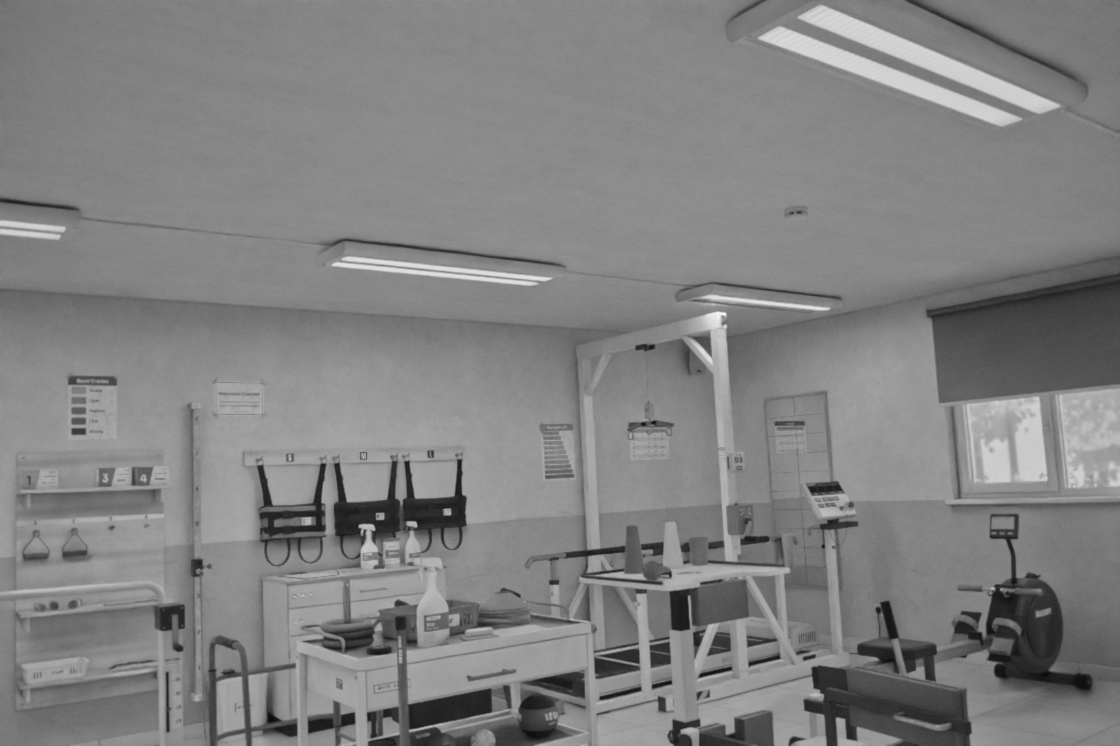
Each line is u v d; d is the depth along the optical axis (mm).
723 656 6096
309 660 2978
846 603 6966
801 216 4123
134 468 5082
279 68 2528
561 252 4761
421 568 2866
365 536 5967
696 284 5734
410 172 3432
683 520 7595
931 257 5281
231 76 2560
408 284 5336
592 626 3193
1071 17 2435
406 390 6265
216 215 3832
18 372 4917
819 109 3010
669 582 3049
